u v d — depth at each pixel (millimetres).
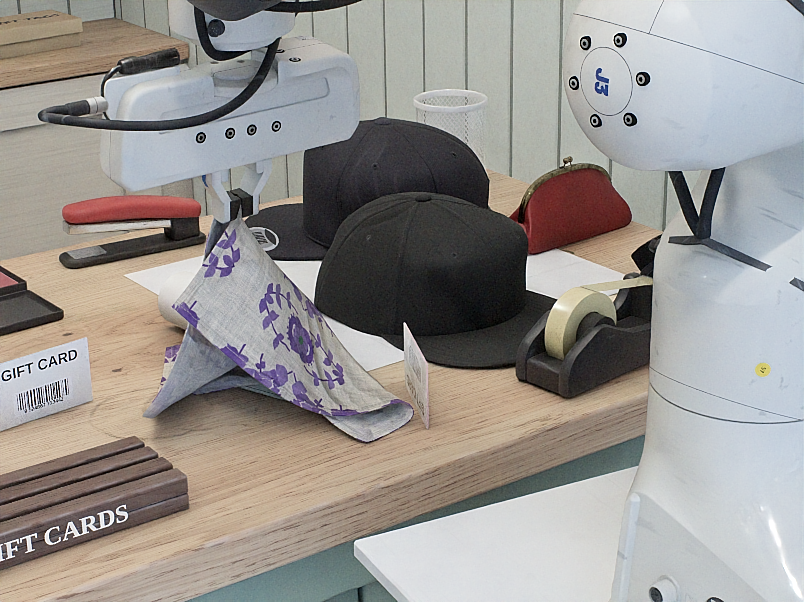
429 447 1176
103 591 1012
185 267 1548
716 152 756
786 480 845
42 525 1030
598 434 1240
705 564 855
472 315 1361
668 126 736
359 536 1126
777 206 840
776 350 827
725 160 770
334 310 1409
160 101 1083
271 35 1086
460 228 1371
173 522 1077
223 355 1258
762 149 778
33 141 2721
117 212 1555
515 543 1008
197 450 1178
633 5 734
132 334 1392
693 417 857
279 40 1135
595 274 1510
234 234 1172
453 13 2172
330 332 1274
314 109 1167
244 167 2764
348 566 1147
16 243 2758
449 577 971
